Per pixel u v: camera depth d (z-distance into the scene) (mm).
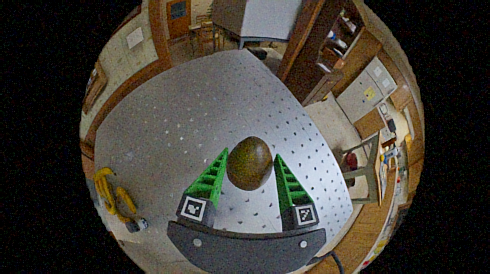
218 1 557
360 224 745
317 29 592
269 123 377
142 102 312
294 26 743
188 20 2068
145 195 194
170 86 370
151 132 280
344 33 649
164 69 493
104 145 159
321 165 351
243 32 686
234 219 240
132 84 371
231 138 332
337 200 302
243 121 362
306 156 354
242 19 556
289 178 113
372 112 1297
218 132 331
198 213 61
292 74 1263
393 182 608
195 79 404
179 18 1715
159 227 163
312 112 1716
